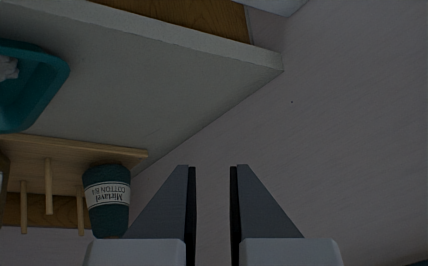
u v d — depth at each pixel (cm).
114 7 91.1
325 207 88.4
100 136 112.3
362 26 87.3
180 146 121.0
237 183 17.3
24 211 120.0
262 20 105.5
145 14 94.1
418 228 75.9
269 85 101.8
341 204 86.1
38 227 133.5
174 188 16.8
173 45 87.5
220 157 110.0
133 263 13.2
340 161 87.3
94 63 89.2
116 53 87.5
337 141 88.2
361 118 85.2
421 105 77.8
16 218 130.2
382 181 81.0
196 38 90.2
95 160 118.0
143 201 129.7
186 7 100.0
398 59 81.6
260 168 100.9
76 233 138.5
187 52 89.7
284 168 96.3
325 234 87.8
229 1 106.8
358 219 83.4
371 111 84.0
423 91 77.8
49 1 77.7
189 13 99.8
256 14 107.1
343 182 86.3
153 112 106.1
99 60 88.6
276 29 102.2
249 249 13.5
